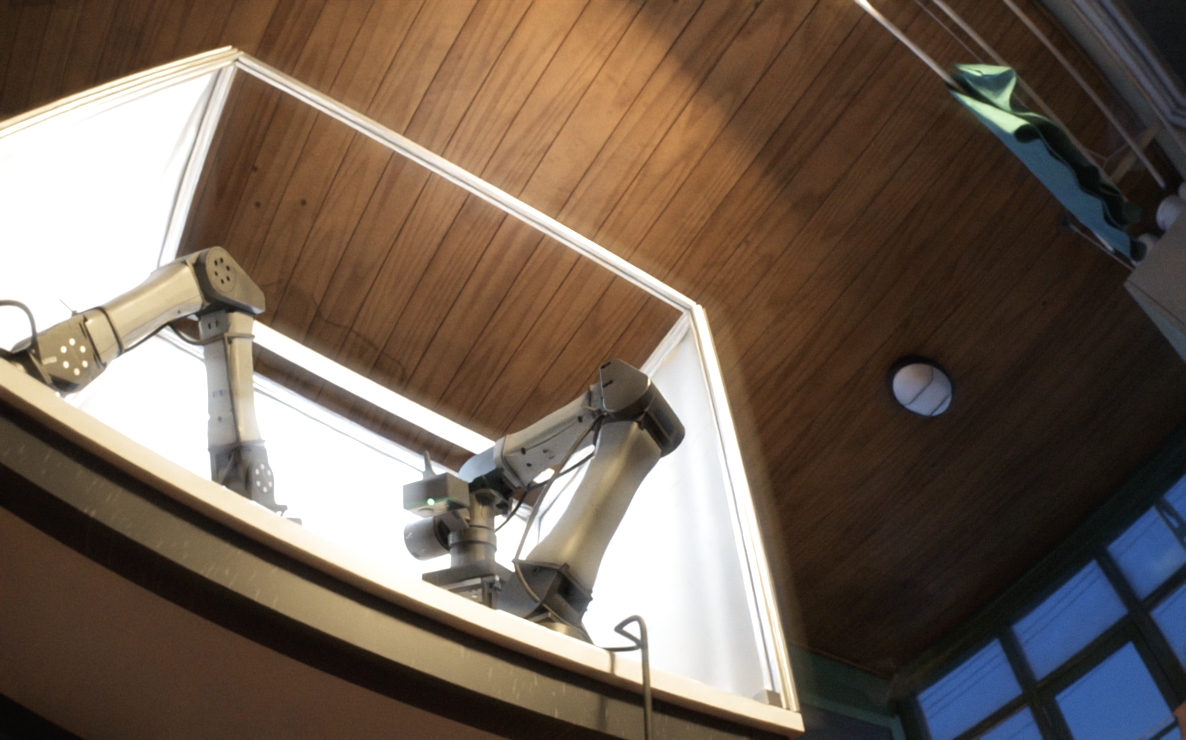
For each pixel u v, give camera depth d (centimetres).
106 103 68.5
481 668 44.1
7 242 63.5
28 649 52.4
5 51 158.9
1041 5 154.5
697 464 98.0
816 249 195.9
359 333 210.9
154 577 37.6
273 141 179.3
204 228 192.2
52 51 160.8
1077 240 191.7
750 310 206.3
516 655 46.6
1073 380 218.9
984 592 277.2
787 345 212.4
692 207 190.1
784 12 162.2
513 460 88.4
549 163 183.9
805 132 178.5
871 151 180.5
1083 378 218.5
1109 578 230.9
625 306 205.9
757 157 182.4
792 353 213.8
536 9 162.9
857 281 200.9
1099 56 155.0
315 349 213.9
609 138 180.5
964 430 229.8
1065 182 115.5
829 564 263.7
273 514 42.9
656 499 103.7
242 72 168.8
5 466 33.5
